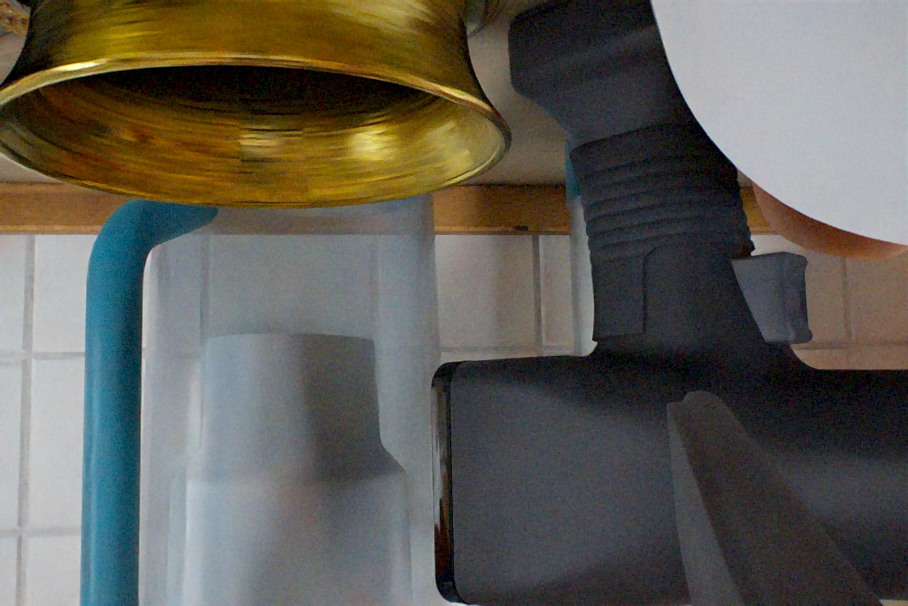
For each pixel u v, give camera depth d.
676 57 0.176
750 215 0.618
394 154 0.197
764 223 0.619
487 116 0.149
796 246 0.629
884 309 0.631
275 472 0.376
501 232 0.602
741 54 0.175
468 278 0.603
